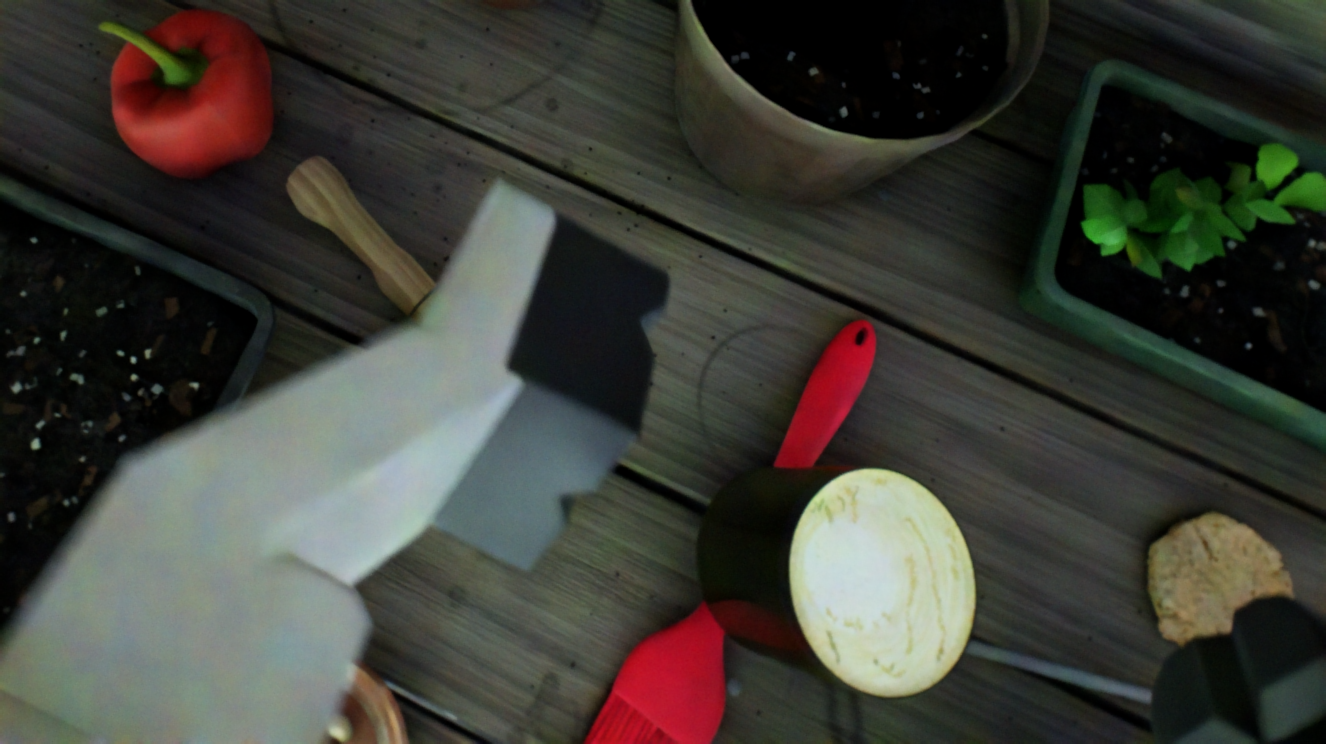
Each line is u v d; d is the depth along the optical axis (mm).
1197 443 564
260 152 609
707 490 539
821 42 596
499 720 488
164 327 517
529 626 507
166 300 520
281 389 60
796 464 539
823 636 414
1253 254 566
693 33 503
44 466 489
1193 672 88
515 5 652
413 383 64
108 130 609
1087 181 581
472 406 65
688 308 582
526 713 490
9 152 600
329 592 52
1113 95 609
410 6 659
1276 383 537
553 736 487
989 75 512
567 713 491
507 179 610
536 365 69
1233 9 624
